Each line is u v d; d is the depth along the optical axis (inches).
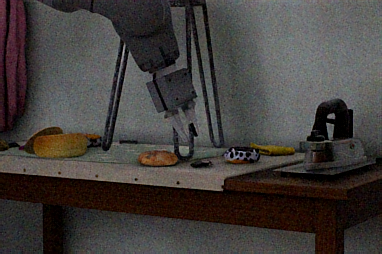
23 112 105.14
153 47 70.96
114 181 74.11
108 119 84.49
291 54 86.94
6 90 106.32
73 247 104.07
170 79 71.61
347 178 68.90
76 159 78.86
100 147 90.83
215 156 81.11
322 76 85.28
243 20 89.65
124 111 98.67
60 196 79.43
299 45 86.41
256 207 68.45
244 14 89.54
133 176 73.03
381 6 81.61
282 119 87.94
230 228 92.06
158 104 72.60
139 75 97.22
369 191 66.93
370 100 82.77
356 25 83.06
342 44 83.95
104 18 99.38
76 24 101.66
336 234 64.45
